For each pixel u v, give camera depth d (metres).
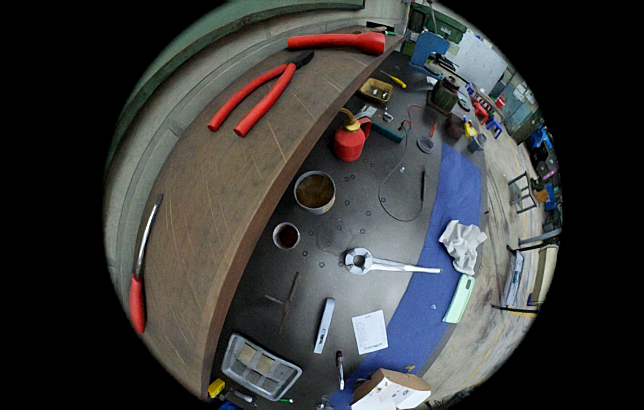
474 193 0.414
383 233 0.380
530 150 1.828
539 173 1.558
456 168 0.438
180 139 0.118
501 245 1.186
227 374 0.220
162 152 0.103
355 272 0.325
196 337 0.065
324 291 0.343
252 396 0.205
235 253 0.088
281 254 0.365
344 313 0.327
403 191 0.411
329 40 0.144
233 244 0.089
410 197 0.406
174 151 0.113
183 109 0.103
